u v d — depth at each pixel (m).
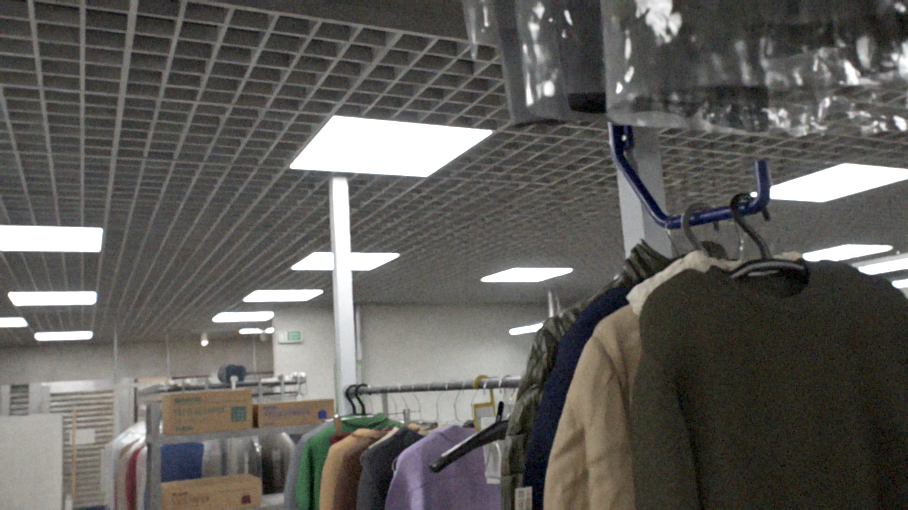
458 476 1.943
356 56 2.001
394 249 4.860
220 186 3.183
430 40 1.930
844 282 1.063
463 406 8.216
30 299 5.923
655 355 0.950
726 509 0.900
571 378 1.111
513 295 8.126
